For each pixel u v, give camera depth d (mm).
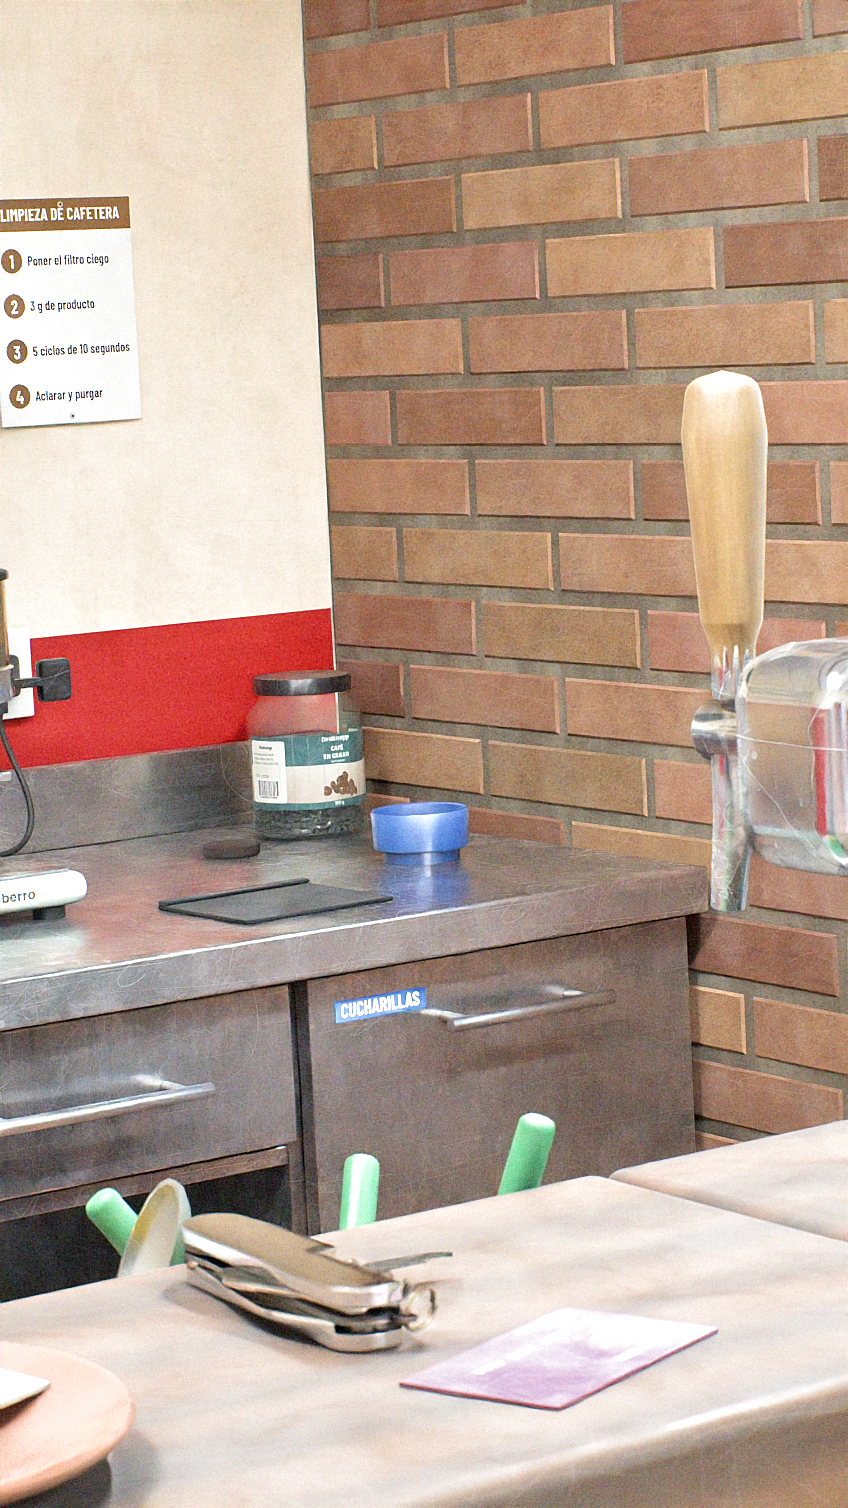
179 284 3494
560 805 3342
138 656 3497
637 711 3229
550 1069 3092
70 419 3426
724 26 3030
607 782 3276
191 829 3518
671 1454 969
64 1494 939
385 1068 2994
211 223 3510
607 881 3079
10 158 3381
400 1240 1184
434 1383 1017
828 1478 1001
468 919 2995
